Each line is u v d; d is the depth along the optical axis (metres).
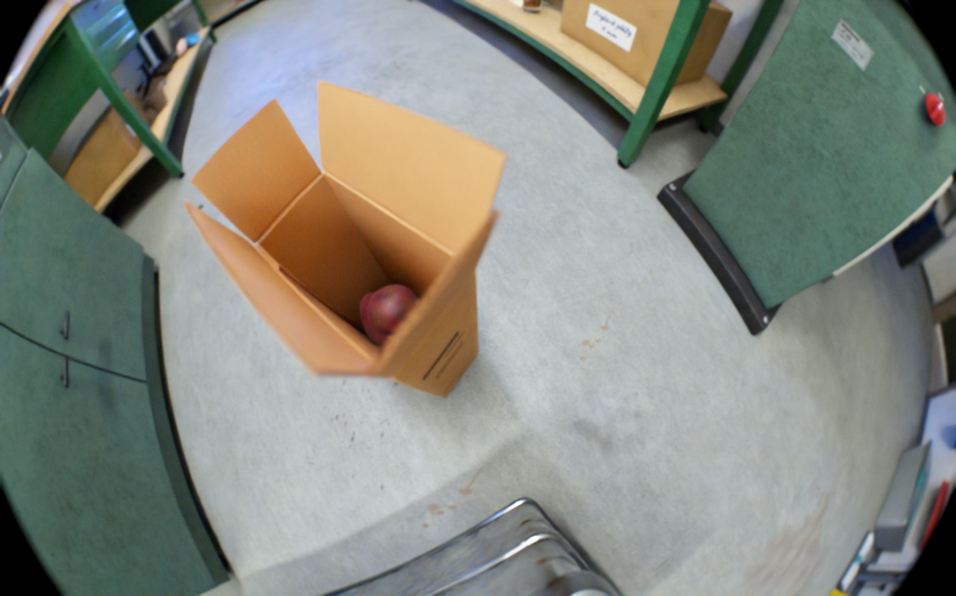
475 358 0.571
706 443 0.493
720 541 0.402
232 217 0.221
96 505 0.141
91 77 0.251
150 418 0.402
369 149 0.227
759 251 0.505
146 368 0.467
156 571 0.178
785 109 0.307
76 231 0.292
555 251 0.648
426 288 0.403
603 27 0.583
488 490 0.485
